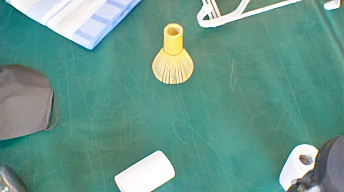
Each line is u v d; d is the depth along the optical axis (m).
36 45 0.825
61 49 0.819
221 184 0.668
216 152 0.699
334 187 0.467
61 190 0.665
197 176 0.677
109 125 0.729
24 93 0.730
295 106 0.745
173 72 0.786
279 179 0.670
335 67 0.786
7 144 0.710
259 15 0.859
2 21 0.862
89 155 0.699
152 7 0.873
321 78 0.774
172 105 0.749
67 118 0.737
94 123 0.731
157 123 0.730
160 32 0.837
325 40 0.821
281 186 0.663
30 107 0.729
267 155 0.694
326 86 0.764
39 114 0.733
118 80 0.780
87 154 0.700
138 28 0.844
